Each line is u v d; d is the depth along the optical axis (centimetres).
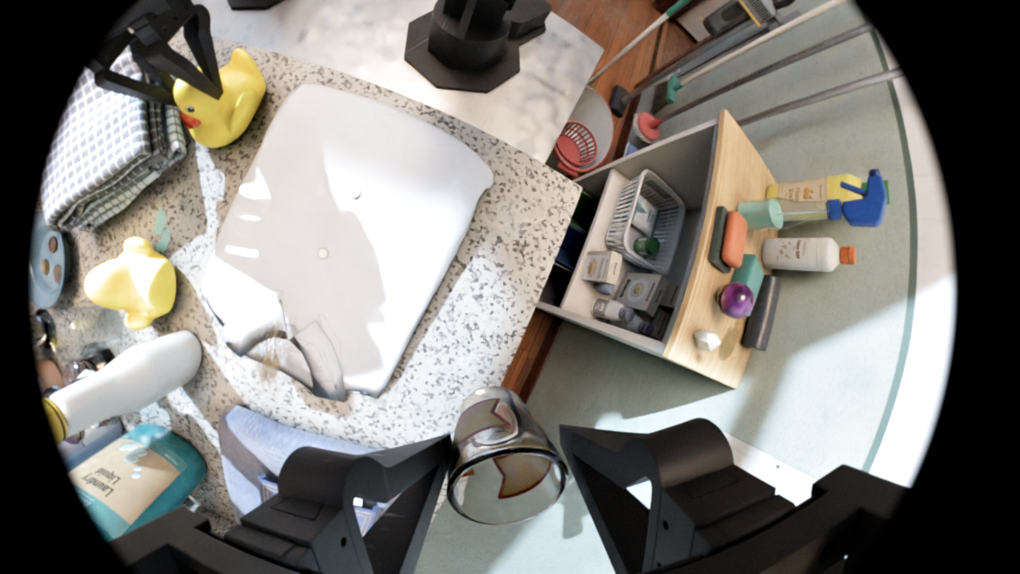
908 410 13.8
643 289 68.9
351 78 21.1
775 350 39.5
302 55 30.8
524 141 42.7
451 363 26.7
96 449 11.1
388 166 22.2
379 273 23.2
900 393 15.6
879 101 21.2
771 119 49.7
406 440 26.2
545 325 129.5
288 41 29.5
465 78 38.0
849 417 22.0
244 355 20.8
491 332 27.5
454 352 26.7
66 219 9.5
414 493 8.1
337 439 22.9
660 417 60.0
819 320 32.4
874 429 17.6
